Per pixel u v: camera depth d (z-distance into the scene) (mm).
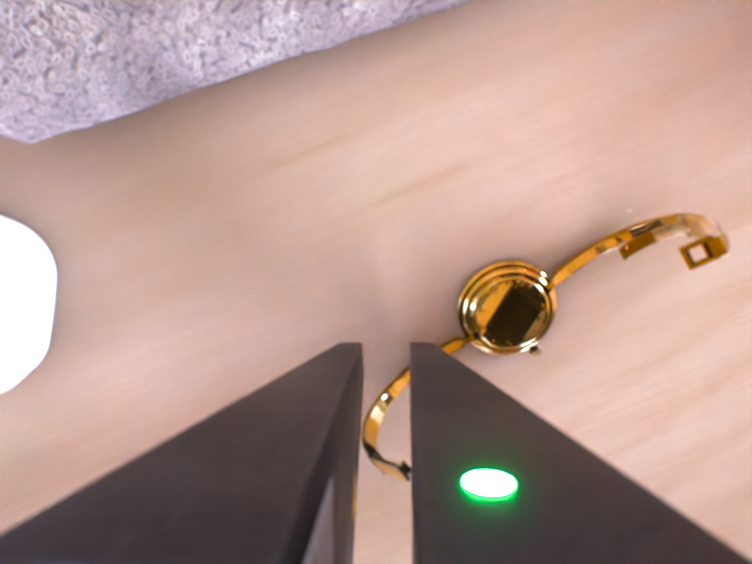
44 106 101
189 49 103
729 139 133
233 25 103
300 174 128
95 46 99
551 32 123
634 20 124
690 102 130
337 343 141
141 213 128
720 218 138
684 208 137
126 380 139
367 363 143
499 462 62
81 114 105
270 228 131
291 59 121
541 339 140
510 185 132
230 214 129
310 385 95
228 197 128
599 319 144
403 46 122
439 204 132
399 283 137
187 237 130
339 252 134
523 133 129
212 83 112
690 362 150
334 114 125
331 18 105
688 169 134
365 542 159
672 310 145
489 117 127
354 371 112
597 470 60
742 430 157
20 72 97
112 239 129
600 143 131
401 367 144
